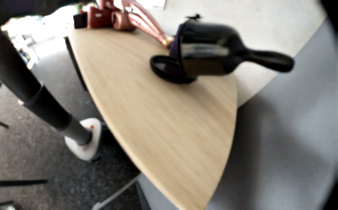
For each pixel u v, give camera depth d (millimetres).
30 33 1913
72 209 406
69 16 3064
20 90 133
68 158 688
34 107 196
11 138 461
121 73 85
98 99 62
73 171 633
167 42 150
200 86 103
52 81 1217
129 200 267
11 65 83
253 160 80
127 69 91
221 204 68
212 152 54
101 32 195
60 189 477
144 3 305
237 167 100
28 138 595
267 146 70
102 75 78
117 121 55
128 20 188
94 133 704
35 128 702
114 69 87
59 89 1156
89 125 733
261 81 167
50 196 389
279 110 76
